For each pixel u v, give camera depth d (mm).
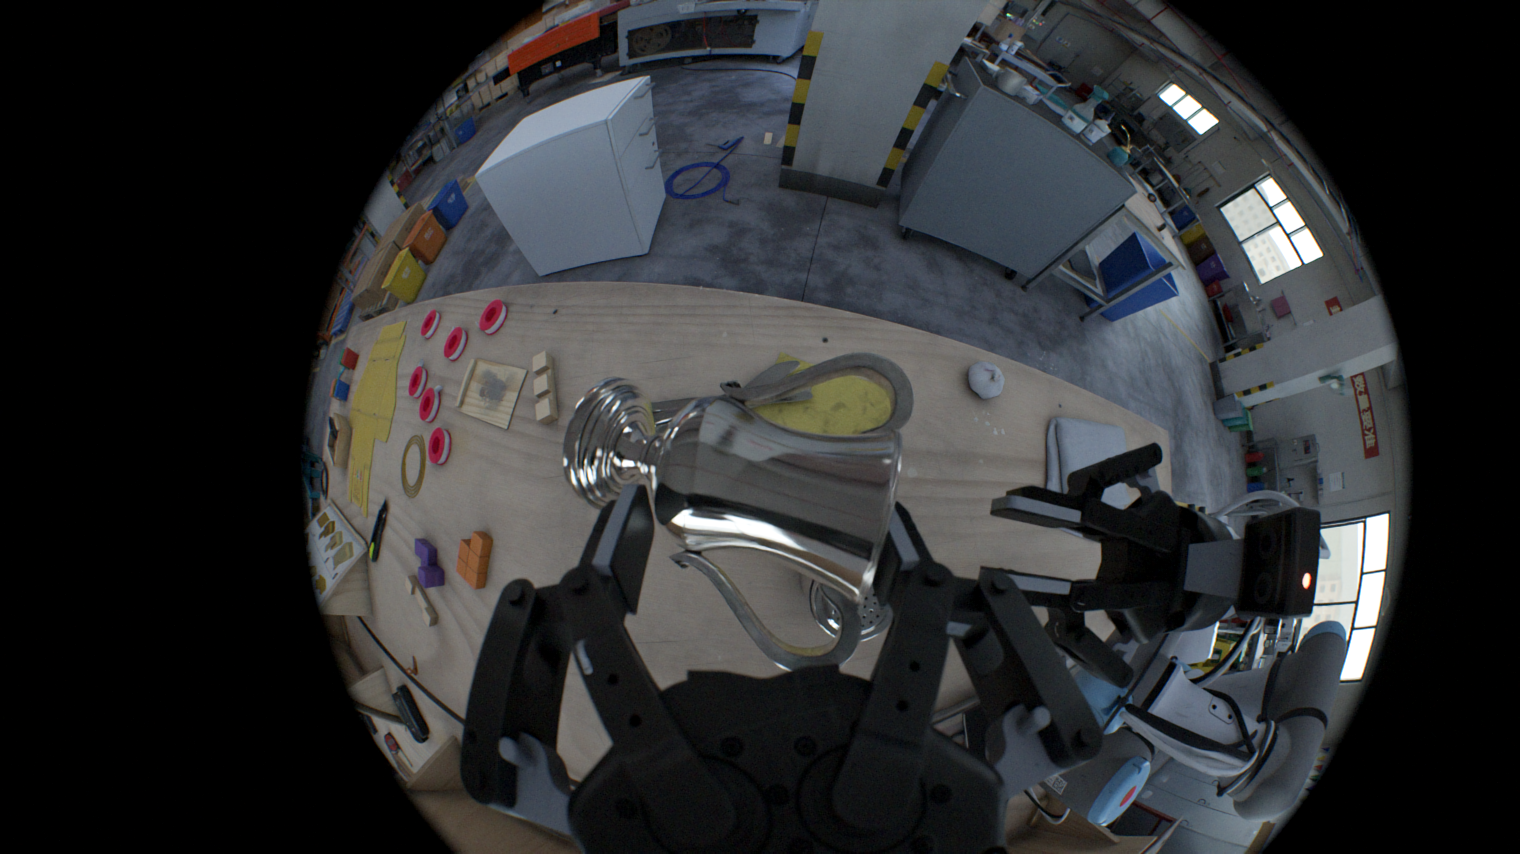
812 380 141
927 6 351
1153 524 128
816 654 120
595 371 331
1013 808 391
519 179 450
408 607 167
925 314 1405
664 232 1149
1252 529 79
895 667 59
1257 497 103
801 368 396
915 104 818
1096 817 161
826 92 790
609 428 114
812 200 1353
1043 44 3211
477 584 232
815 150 1097
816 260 1309
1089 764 219
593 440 107
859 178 1253
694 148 1234
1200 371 2362
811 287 1285
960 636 92
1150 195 994
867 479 108
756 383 367
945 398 443
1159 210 2639
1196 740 91
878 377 144
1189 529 134
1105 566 145
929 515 415
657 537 331
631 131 594
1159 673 156
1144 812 1154
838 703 56
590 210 762
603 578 70
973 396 455
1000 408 465
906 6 363
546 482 299
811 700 56
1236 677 144
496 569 260
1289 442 1935
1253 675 122
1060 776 234
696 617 330
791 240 1293
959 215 1188
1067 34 2429
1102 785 184
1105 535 139
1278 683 80
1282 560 55
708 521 108
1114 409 549
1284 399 2123
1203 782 1025
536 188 534
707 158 1246
